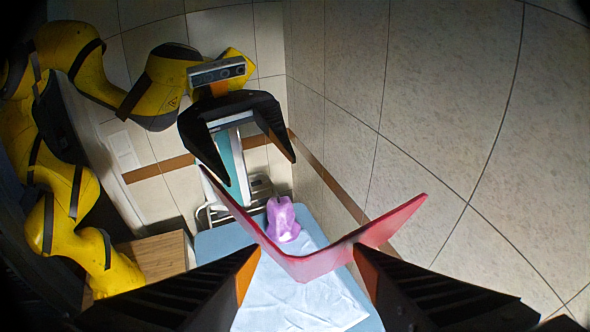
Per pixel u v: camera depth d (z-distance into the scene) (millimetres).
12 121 185
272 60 702
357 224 571
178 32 527
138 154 666
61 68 243
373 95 384
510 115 175
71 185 328
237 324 435
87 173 375
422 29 242
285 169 974
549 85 121
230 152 645
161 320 57
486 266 238
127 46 474
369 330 421
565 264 123
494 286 225
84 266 365
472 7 165
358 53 381
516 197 188
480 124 215
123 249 633
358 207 543
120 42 455
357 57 388
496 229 220
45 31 178
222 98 332
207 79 304
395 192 403
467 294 66
